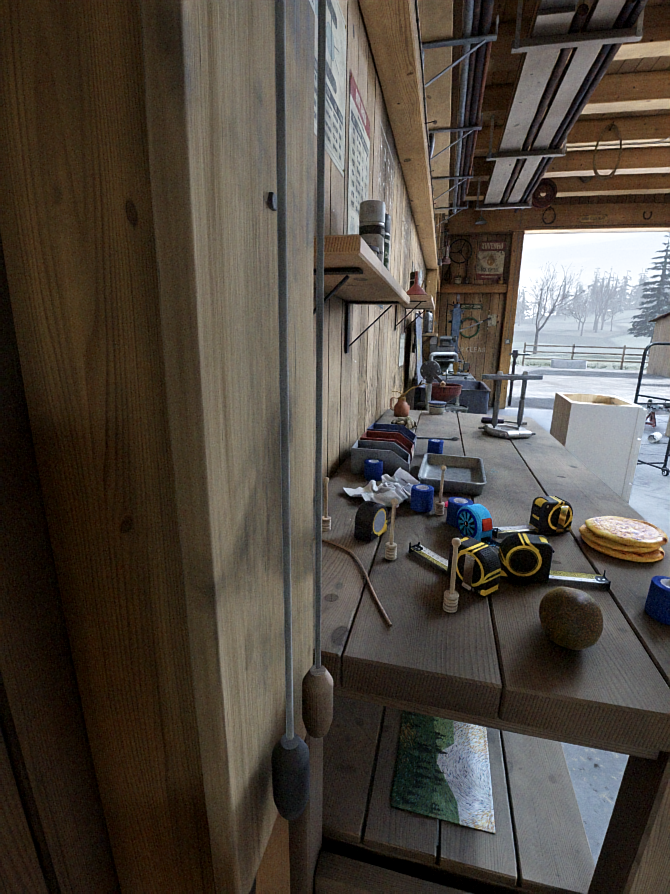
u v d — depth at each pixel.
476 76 2.085
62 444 0.284
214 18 0.197
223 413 0.239
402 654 0.505
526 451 1.457
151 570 0.291
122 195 0.230
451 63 1.988
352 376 1.368
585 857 0.773
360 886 0.749
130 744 0.345
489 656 0.503
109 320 0.251
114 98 0.218
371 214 1.003
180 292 0.204
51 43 0.219
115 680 0.329
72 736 0.350
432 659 0.497
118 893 0.418
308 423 0.398
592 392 10.855
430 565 0.708
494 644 0.525
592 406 2.518
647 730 0.429
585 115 4.519
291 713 0.329
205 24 0.191
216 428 0.233
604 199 6.813
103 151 0.227
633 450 2.499
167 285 0.204
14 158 0.241
